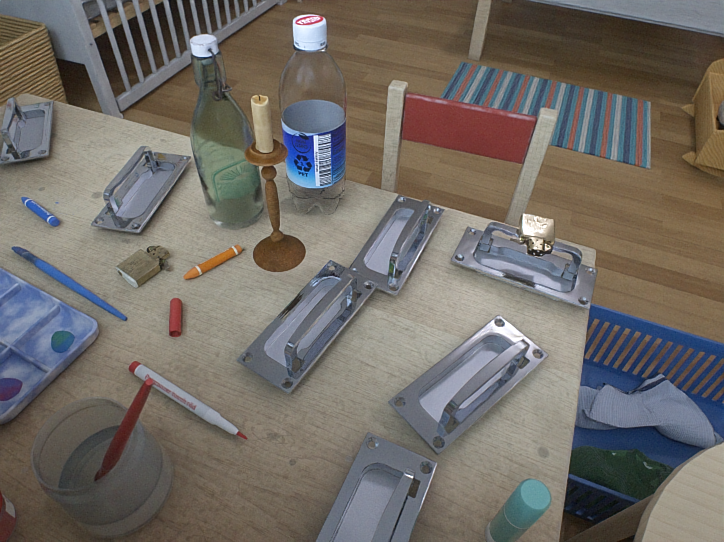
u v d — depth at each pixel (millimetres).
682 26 1714
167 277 539
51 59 1474
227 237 583
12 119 671
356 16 2349
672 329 940
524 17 2397
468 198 1455
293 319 500
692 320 1170
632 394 986
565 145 1645
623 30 2330
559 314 517
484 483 399
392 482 396
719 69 1689
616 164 1589
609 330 997
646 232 1375
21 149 689
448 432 428
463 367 469
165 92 1831
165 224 595
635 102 1854
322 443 419
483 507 387
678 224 1401
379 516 378
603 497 849
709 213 1437
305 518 379
